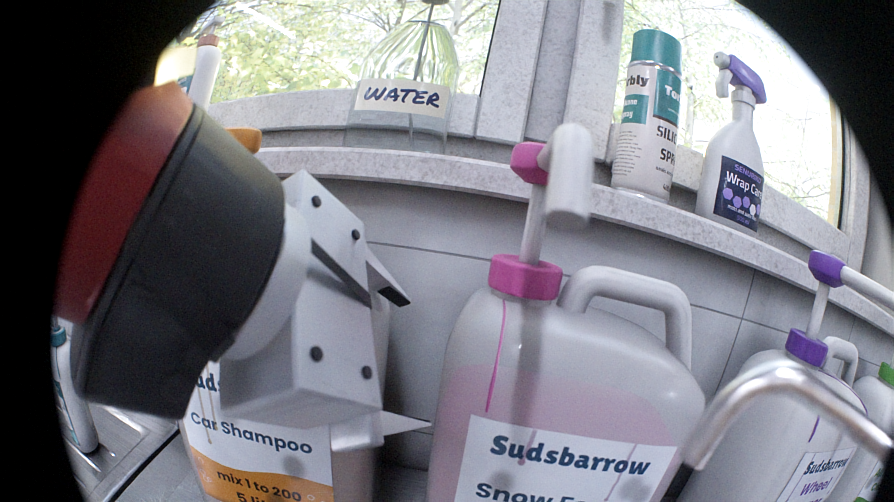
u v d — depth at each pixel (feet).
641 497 0.804
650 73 0.982
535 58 1.327
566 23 1.290
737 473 0.959
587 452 0.766
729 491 0.971
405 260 1.207
